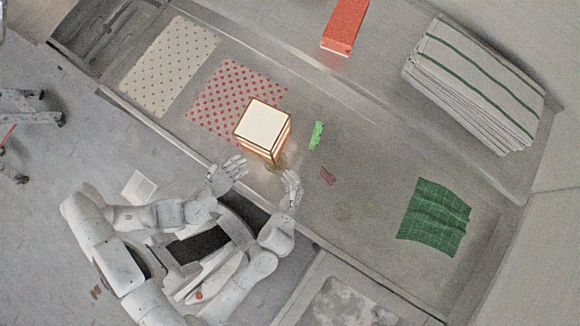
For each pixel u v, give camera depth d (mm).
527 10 495
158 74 1306
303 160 1243
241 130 1004
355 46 679
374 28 688
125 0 1513
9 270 1947
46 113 1952
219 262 1454
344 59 672
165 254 941
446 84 562
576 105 594
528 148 641
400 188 1225
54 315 1897
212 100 1284
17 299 1909
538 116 548
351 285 1159
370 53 676
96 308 1920
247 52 1325
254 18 690
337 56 674
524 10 500
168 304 668
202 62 1315
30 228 2011
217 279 1616
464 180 1220
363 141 1258
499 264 1022
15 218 2022
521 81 561
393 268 1171
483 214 1207
